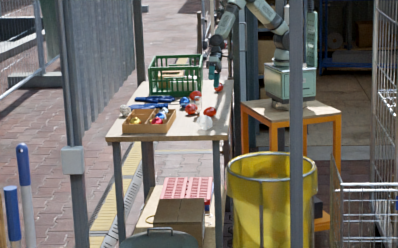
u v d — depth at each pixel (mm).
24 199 1804
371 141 4525
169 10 15852
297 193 3051
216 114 3981
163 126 3663
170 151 6269
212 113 3911
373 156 4548
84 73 3369
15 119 7516
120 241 3814
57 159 6208
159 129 3669
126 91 8564
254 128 6281
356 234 4568
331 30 9628
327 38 9420
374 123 4497
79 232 3155
